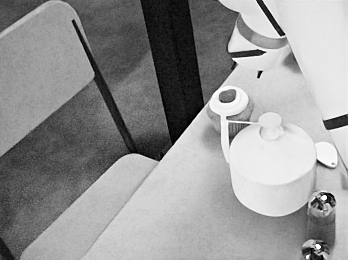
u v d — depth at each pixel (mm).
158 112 2107
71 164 1978
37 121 1114
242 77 1000
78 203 1233
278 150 698
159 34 1545
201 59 2304
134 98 2189
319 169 820
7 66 1038
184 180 845
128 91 2227
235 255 737
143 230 790
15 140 1085
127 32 2538
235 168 721
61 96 1144
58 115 2187
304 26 424
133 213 815
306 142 721
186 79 1643
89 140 2054
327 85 425
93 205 1218
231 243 751
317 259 619
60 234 1175
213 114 865
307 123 892
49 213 1829
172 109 1739
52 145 2066
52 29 1094
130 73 2311
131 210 819
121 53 2425
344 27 404
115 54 2427
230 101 856
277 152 698
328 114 440
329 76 420
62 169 1967
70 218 1204
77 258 1118
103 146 2019
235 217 781
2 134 1061
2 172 2004
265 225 763
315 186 798
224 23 2468
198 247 755
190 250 753
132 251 767
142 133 2037
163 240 772
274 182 694
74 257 1121
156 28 1535
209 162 864
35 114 1107
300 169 698
